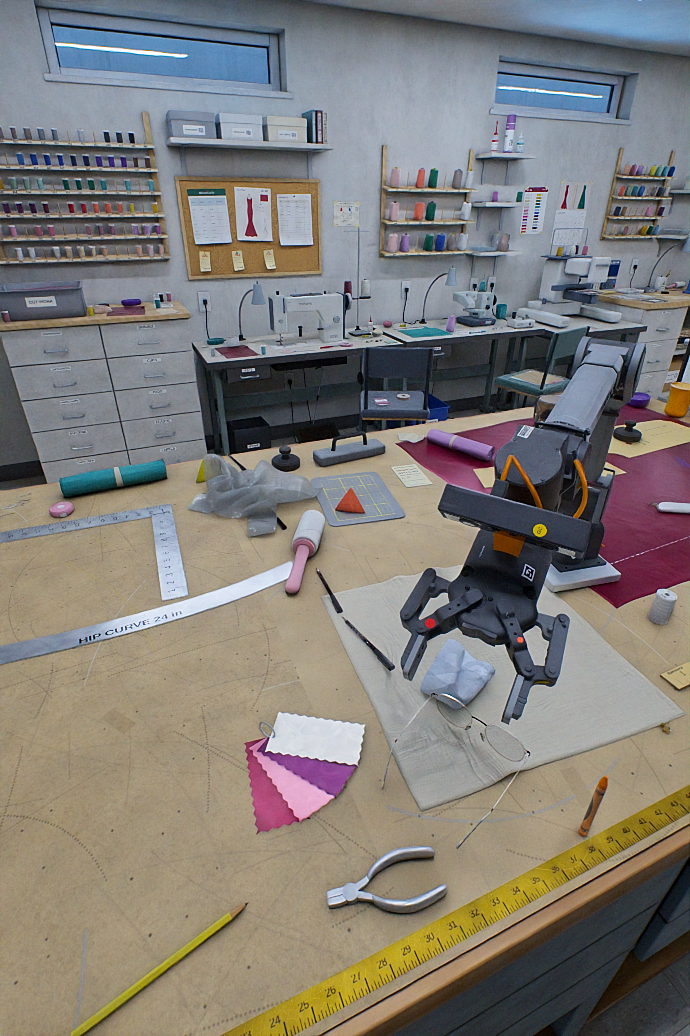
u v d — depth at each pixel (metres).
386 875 0.547
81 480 1.236
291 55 2.865
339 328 3.265
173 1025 0.446
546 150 3.686
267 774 0.641
